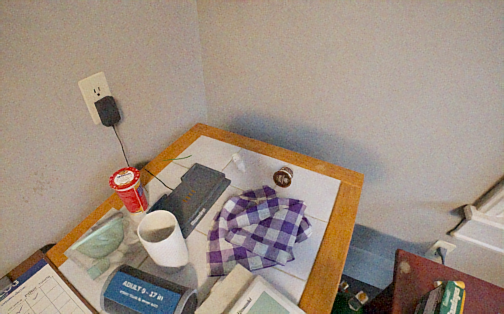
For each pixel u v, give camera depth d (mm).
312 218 553
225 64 796
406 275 508
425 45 492
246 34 694
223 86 857
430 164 653
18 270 435
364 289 1110
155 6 574
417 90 558
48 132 445
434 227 770
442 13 444
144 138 711
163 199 570
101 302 341
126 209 569
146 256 478
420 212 765
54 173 482
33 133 419
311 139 817
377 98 625
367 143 722
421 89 552
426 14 458
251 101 841
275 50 685
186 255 458
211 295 382
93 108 519
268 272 457
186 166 689
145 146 725
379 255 995
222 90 871
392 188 769
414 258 540
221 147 756
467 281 489
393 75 568
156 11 583
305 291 426
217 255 481
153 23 590
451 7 432
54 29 394
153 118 718
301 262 471
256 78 775
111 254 476
